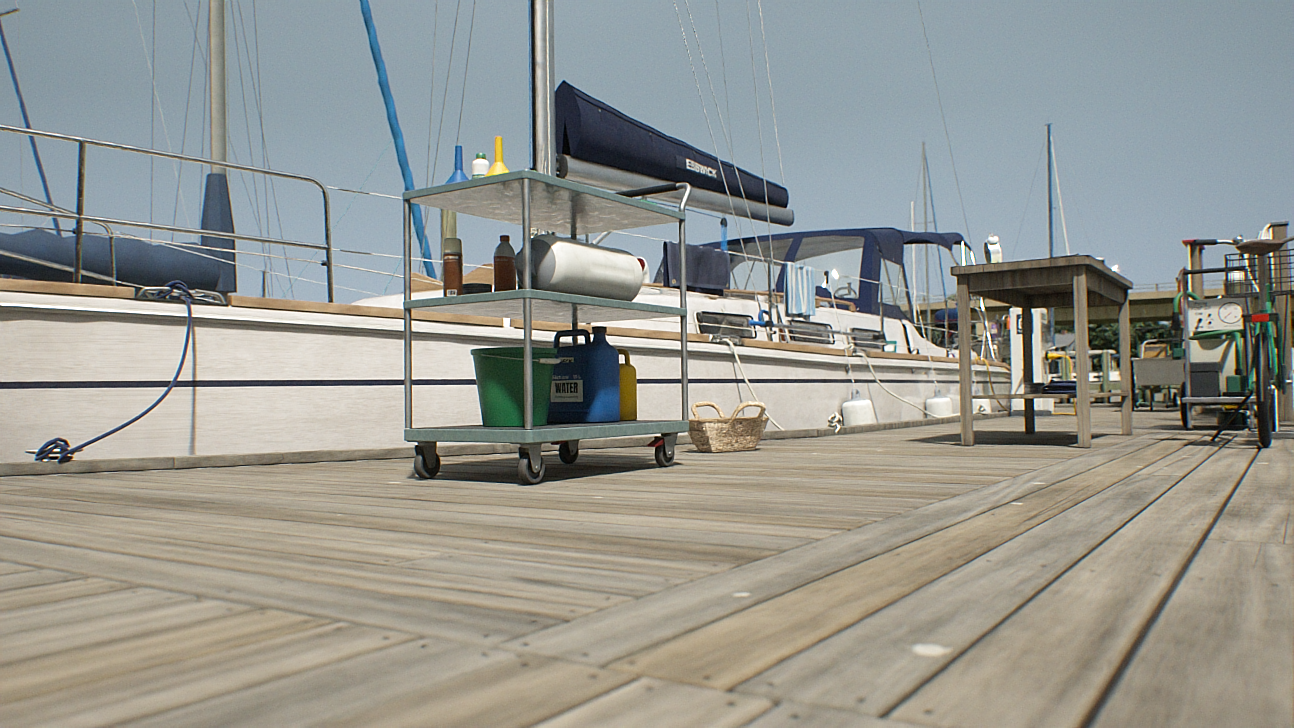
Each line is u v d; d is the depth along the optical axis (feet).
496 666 3.153
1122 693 2.779
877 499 7.873
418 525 6.706
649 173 27.877
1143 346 38.666
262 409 14.216
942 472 10.356
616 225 12.252
